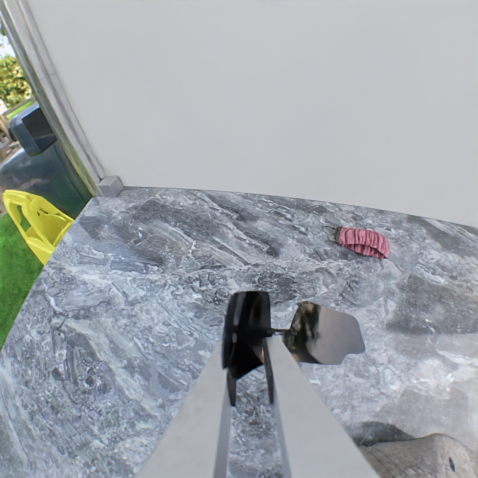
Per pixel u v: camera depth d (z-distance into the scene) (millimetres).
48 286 311
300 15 160
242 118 288
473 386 143
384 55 165
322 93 230
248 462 154
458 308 215
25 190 837
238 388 209
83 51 221
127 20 186
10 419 160
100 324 266
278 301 271
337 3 137
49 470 127
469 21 90
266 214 368
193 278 304
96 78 260
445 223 314
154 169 406
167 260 328
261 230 347
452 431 120
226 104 275
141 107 299
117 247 353
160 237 358
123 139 357
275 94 248
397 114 215
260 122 287
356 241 291
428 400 155
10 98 23015
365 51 170
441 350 188
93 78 260
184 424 53
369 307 248
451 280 244
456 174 239
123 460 152
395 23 131
